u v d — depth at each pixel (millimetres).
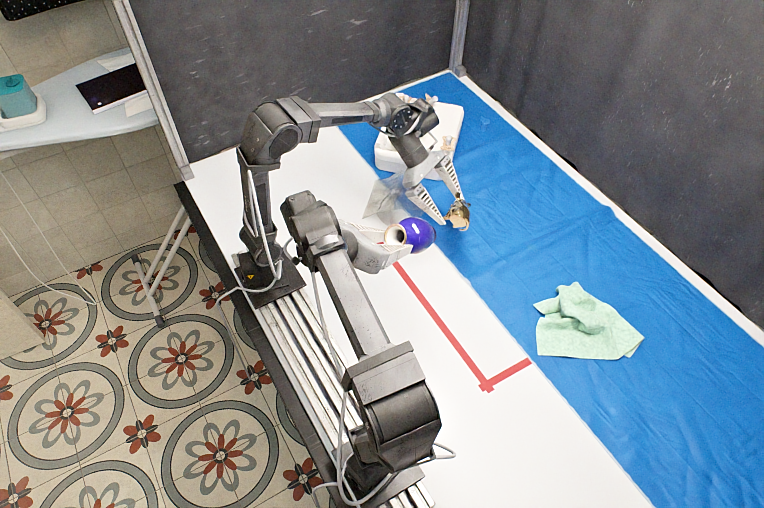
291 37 1439
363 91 1696
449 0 1627
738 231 1179
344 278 709
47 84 1545
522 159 1553
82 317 2096
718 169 1158
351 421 1068
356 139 1606
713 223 1214
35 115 1418
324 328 723
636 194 1379
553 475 1030
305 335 1178
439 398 1122
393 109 1096
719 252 1242
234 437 1815
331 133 1624
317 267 768
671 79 1163
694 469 1035
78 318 2093
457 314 1244
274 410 1871
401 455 656
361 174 1519
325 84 1611
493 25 1582
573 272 1313
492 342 1200
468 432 1079
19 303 2135
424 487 988
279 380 1150
